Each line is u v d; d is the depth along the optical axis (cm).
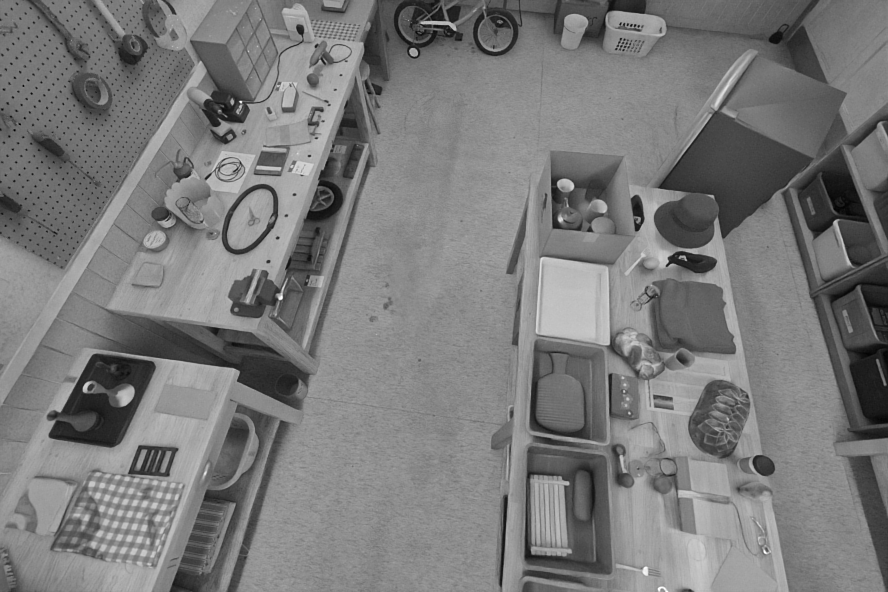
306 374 233.8
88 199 138.9
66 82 126.7
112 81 141.9
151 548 119.2
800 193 288.9
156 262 161.8
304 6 265.9
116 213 152.2
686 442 140.5
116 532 120.9
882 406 213.4
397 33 356.5
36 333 129.3
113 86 142.5
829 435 226.0
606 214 182.1
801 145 162.9
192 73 181.8
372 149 287.6
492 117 329.5
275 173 181.9
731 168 183.1
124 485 126.4
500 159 309.8
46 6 116.9
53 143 122.1
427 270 265.8
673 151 204.2
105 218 148.0
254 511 203.0
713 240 177.9
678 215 171.8
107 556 118.0
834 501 211.4
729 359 154.0
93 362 142.0
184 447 132.1
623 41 355.9
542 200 174.9
